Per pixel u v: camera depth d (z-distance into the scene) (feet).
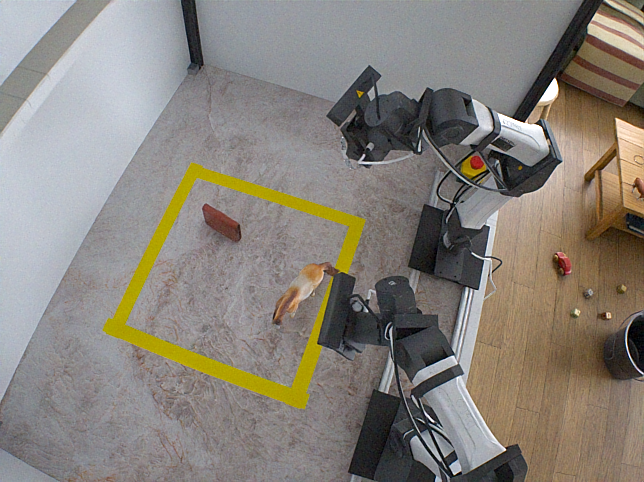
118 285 3.672
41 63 1.059
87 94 3.186
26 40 2.376
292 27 4.018
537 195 7.807
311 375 3.504
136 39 3.542
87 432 3.145
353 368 3.555
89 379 3.320
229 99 4.606
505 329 6.679
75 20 1.135
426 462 2.601
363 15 3.674
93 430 3.158
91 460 3.059
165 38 3.991
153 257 3.806
